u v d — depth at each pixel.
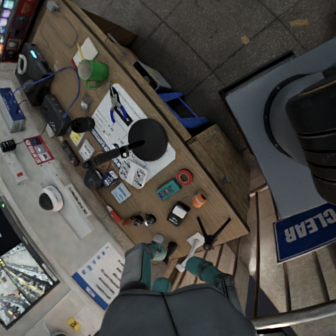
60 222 0.701
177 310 0.066
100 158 0.425
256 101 0.303
